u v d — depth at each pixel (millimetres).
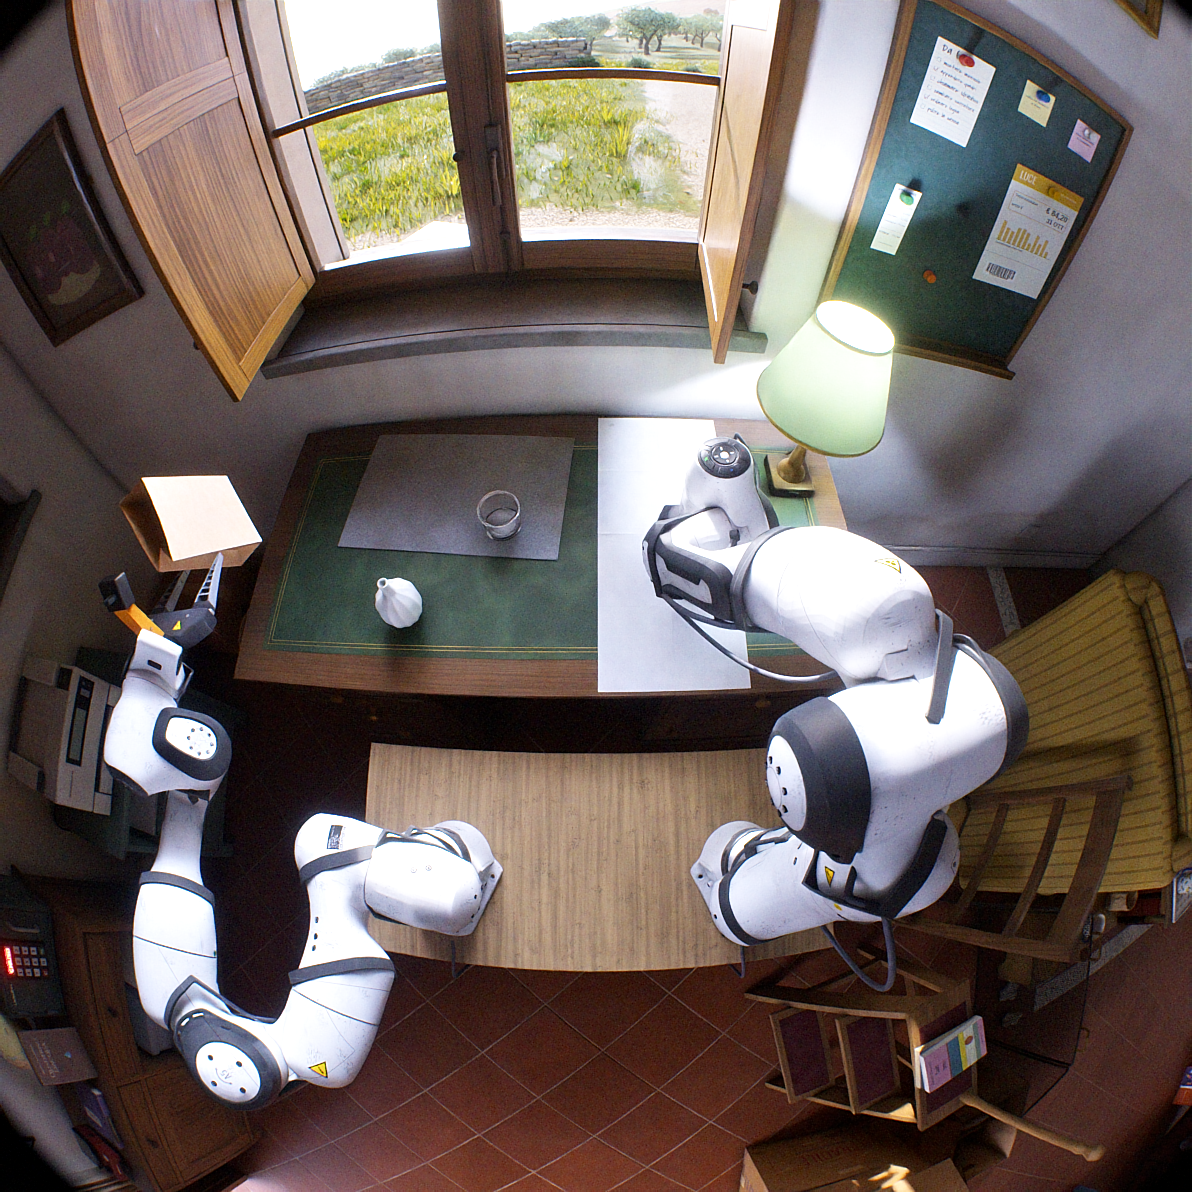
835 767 270
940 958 1211
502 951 748
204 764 449
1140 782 602
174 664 461
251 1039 258
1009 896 1283
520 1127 965
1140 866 528
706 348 990
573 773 905
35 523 840
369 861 487
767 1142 916
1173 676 600
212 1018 253
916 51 361
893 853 291
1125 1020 797
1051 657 965
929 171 565
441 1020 1151
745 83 438
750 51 388
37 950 373
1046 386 979
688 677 910
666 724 1294
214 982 312
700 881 808
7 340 546
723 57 540
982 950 1198
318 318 1012
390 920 483
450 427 1171
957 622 1798
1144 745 613
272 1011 1069
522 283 1041
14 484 727
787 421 838
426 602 965
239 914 1229
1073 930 497
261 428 1152
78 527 1049
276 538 1028
